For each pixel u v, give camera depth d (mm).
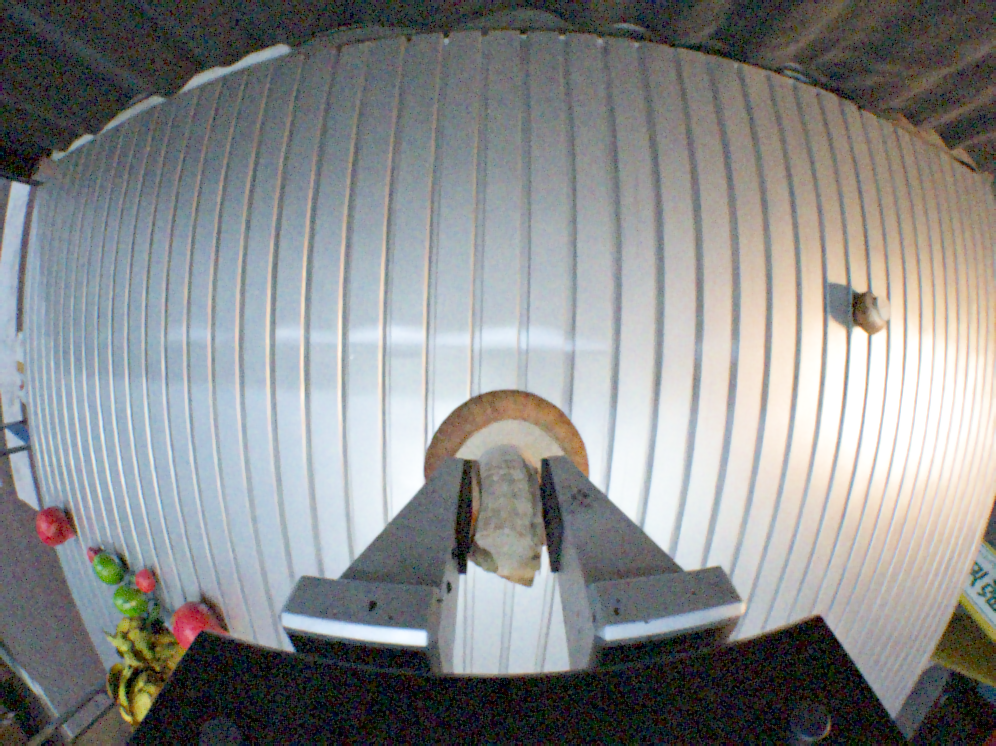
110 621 462
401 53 346
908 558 328
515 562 92
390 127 353
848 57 244
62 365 420
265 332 378
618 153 337
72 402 421
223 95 365
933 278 303
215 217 375
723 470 353
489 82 341
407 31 499
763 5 223
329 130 358
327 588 56
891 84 231
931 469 319
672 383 349
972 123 206
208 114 368
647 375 350
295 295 373
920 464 321
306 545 393
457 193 353
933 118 242
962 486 309
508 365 360
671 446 353
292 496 389
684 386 348
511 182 348
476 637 384
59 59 222
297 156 363
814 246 323
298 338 376
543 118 340
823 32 228
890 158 296
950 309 299
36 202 412
